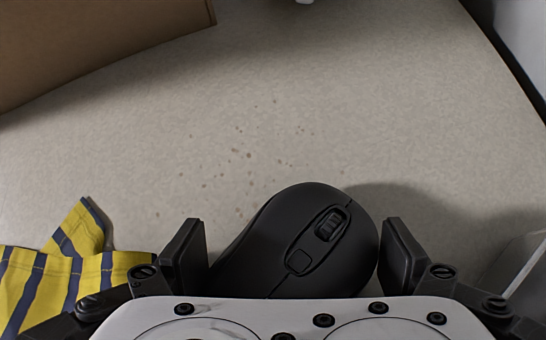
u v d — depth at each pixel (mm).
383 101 195
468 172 178
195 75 209
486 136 184
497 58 203
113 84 212
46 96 214
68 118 206
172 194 184
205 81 207
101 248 174
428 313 72
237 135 193
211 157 190
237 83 204
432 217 171
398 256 120
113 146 196
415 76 200
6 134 207
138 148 195
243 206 180
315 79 202
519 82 216
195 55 214
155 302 82
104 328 70
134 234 178
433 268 107
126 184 188
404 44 209
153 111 202
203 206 181
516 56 210
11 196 190
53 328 86
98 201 185
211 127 196
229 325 72
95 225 178
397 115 192
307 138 190
